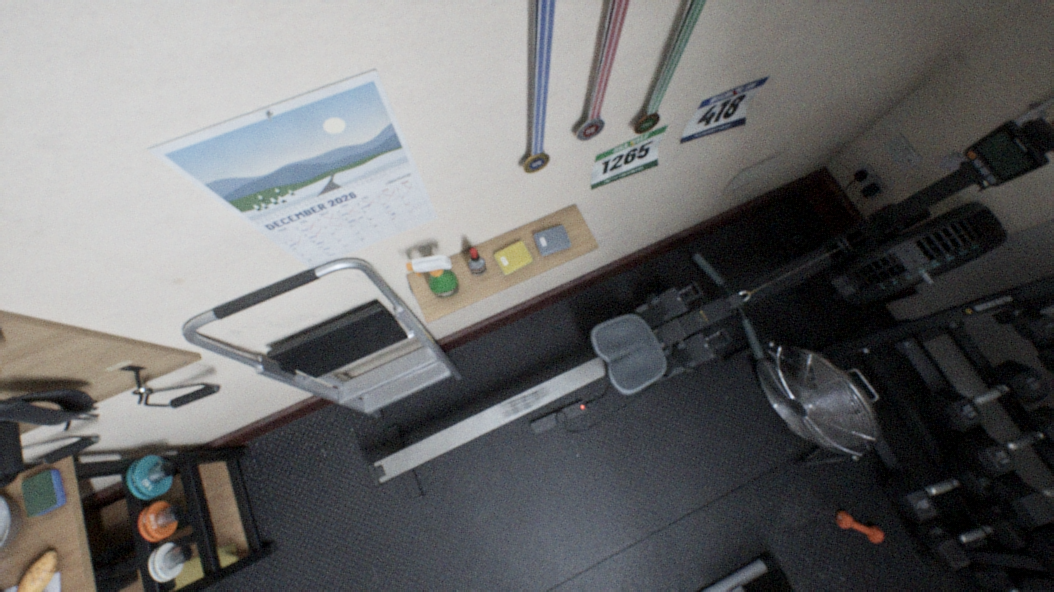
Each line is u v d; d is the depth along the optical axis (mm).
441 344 1929
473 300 1159
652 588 1845
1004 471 1457
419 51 577
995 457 1460
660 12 707
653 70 840
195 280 807
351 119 623
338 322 1174
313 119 595
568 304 2178
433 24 551
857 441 1727
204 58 470
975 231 1455
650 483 1956
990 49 1450
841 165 2112
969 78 1531
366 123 641
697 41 819
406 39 553
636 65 803
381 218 879
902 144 1811
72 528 1109
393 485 1942
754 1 787
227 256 785
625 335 1779
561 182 1092
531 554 1874
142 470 1349
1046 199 1476
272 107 552
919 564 1882
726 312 1801
